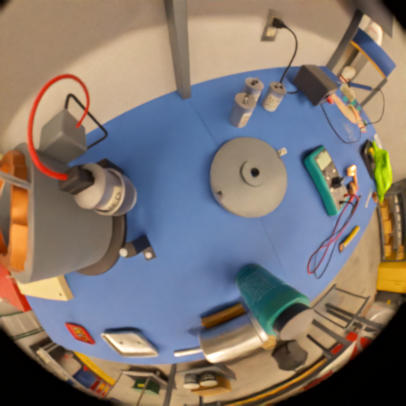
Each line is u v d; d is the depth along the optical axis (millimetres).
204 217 261
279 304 87
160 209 268
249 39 280
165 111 345
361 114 369
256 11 193
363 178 264
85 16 99
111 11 118
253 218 256
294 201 262
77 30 113
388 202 703
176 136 319
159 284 216
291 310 72
